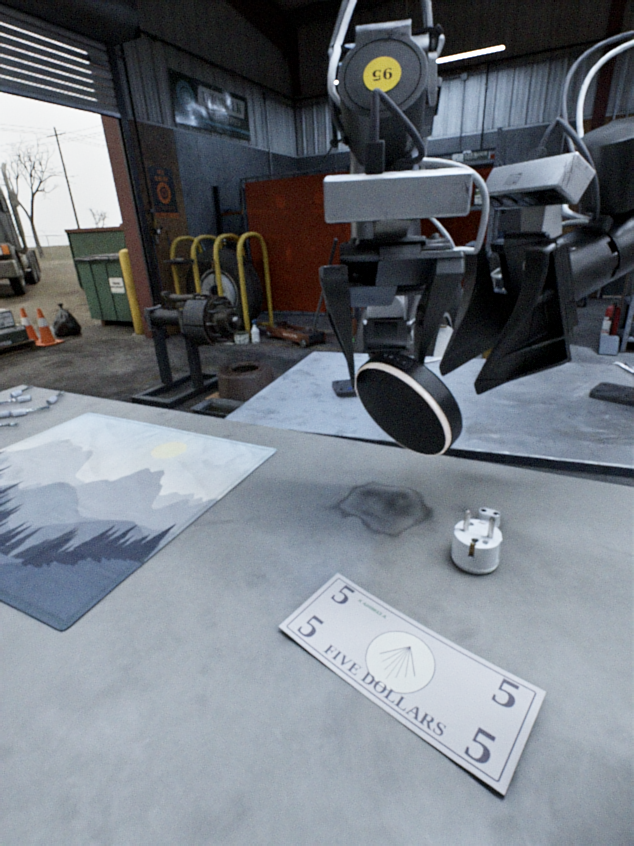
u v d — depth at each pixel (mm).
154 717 258
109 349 5310
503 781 216
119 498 476
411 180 264
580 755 229
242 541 402
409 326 745
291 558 377
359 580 350
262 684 274
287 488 481
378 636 301
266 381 3443
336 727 248
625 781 217
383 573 356
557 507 425
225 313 3172
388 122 279
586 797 212
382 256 312
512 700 254
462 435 626
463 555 349
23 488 506
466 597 329
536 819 205
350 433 650
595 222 365
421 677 272
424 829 204
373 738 241
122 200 5124
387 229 311
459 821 206
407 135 298
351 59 281
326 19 7066
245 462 537
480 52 5785
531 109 6356
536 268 332
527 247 337
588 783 217
